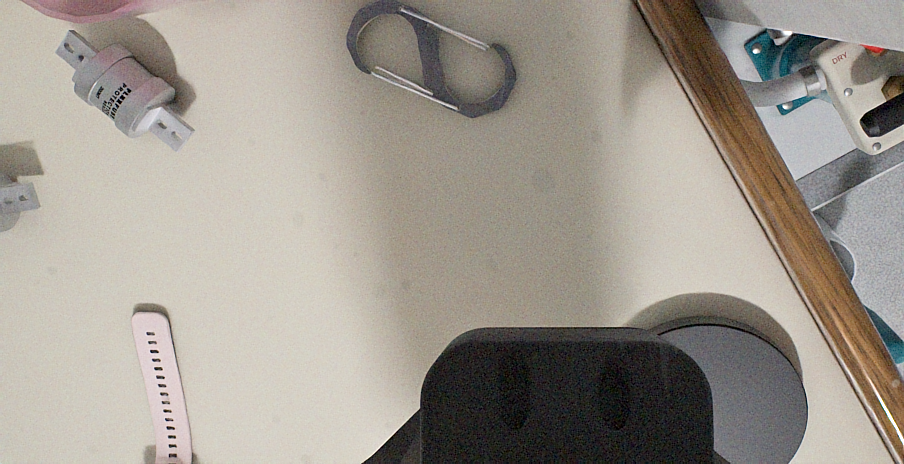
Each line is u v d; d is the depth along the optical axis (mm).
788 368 346
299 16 340
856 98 731
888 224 1177
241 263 378
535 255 358
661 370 125
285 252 373
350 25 333
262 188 365
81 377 408
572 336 134
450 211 357
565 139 341
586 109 336
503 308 367
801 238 313
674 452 125
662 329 353
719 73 299
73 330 400
